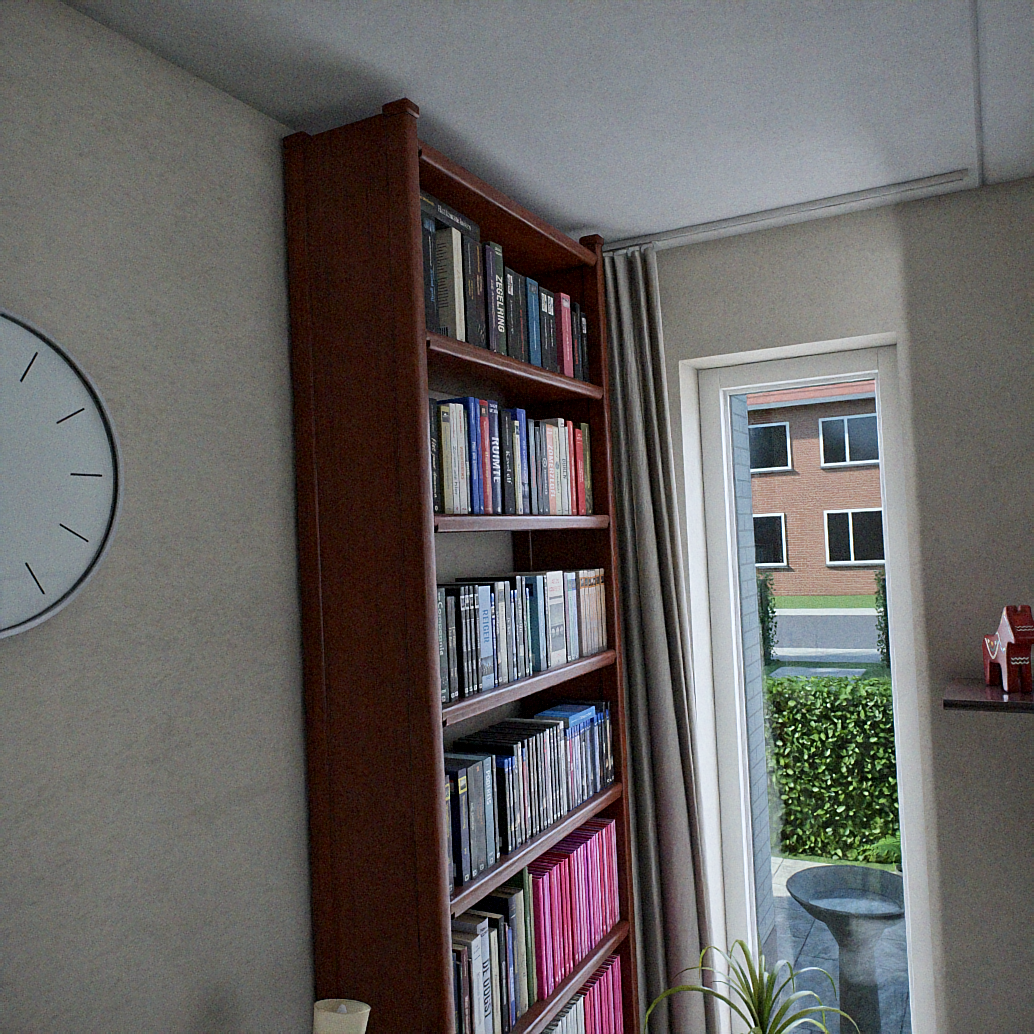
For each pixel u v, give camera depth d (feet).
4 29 3.751
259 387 4.952
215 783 4.529
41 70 3.891
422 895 4.705
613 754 6.987
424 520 4.727
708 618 8.170
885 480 7.522
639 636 7.331
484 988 5.223
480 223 6.079
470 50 4.538
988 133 5.794
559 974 5.990
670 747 7.145
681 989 5.572
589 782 6.578
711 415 8.209
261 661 4.855
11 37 3.777
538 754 5.867
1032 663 6.550
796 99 5.215
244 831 4.682
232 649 4.677
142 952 4.101
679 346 7.792
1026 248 6.579
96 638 3.979
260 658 4.849
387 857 4.825
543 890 5.842
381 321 4.860
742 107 5.284
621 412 7.436
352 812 4.935
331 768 5.004
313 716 5.049
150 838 4.171
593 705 6.904
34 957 3.651
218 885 4.511
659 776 7.196
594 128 5.469
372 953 4.868
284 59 4.543
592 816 6.432
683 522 7.768
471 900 4.946
